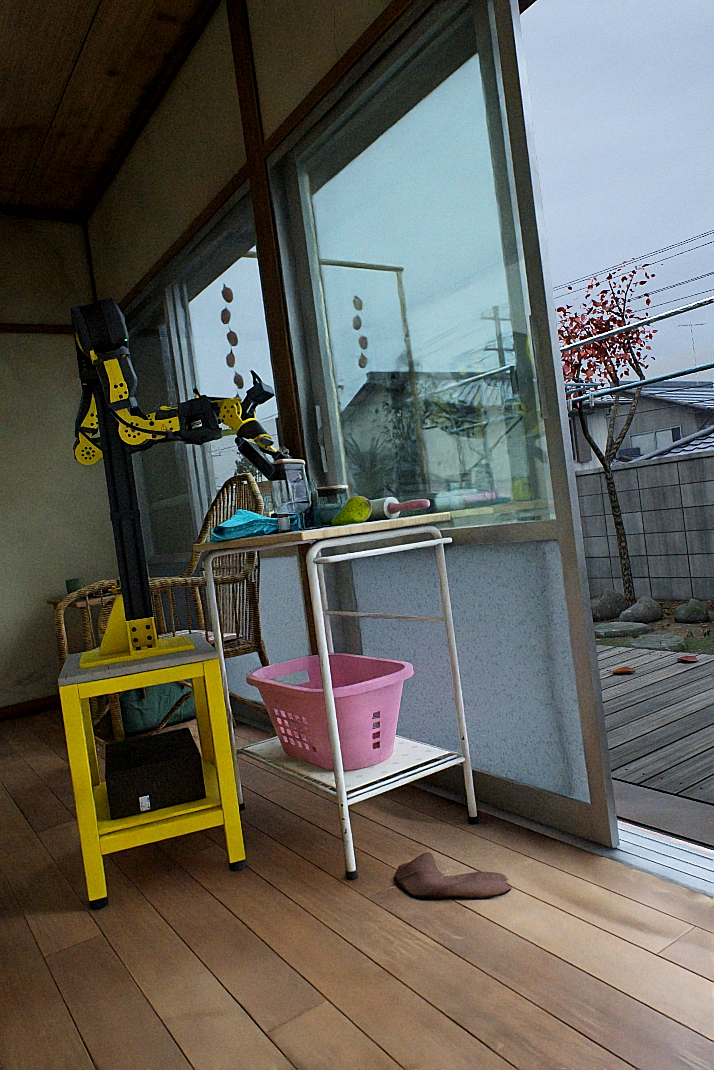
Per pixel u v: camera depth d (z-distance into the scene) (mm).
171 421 1537
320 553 2095
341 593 2235
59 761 2609
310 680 1974
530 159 1415
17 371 3530
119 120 2945
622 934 1183
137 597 1668
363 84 1797
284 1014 1095
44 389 3593
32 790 2318
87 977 1257
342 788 1474
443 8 1549
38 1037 1115
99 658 1610
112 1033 1103
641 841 1473
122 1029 1109
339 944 1258
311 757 1705
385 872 1491
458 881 1398
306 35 1950
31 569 3522
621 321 6289
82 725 1486
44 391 3593
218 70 2376
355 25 1777
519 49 1413
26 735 3063
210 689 1567
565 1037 976
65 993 1219
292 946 1270
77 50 2505
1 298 3506
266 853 1649
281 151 2120
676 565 6431
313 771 1670
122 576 1658
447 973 1142
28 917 1495
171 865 1651
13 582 3476
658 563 6574
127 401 1522
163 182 2855
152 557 3660
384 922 1308
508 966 1140
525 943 1193
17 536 3495
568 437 1437
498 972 1129
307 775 1648
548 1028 997
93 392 1647
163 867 1646
